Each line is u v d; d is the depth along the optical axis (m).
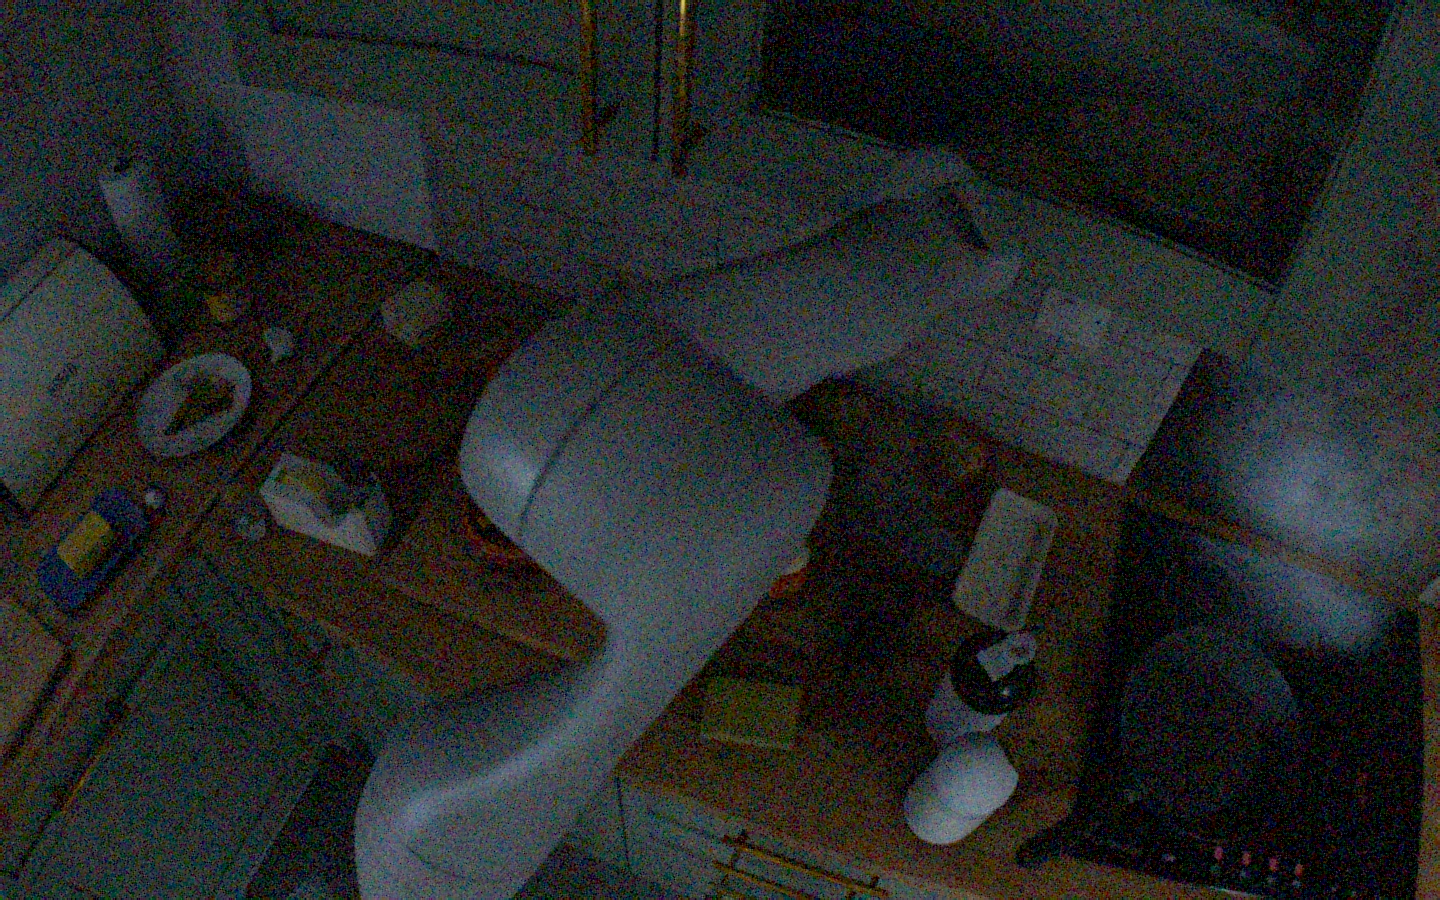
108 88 1.168
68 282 1.061
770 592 0.977
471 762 0.317
